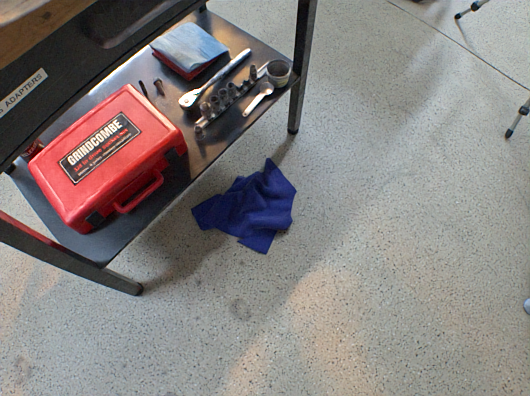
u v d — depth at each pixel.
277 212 1.126
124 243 0.786
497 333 0.968
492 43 1.438
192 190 1.164
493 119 1.270
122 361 0.961
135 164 0.773
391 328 0.990
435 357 0.953
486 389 0.909
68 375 0.940
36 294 1.032
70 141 0.801
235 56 0.995
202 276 1.054
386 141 1.229
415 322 0.994
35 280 1.050
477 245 1.079
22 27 0.297
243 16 1.479
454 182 1.165
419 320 0.996
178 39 0.972
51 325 0.996
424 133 1.241
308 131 1.249
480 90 1.325
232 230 1.098
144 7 0.429
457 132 1.243
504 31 1.468
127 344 0.980
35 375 0.937
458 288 1.028
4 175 1.199
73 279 1.053
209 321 1.004
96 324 1.001
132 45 0.458
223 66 0.981
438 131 1.245
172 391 0.932
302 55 0.894
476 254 1.068
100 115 0.828
